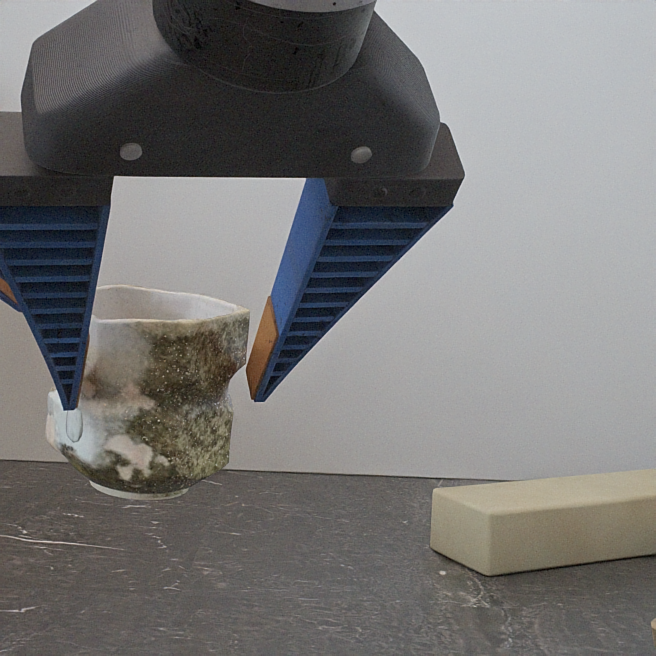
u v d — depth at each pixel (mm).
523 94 1050
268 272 1065
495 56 1047
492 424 1076
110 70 314
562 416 1075
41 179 341
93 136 322
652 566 844
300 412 1076
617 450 1078
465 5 1044
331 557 838
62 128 320
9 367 1074
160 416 444
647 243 1061
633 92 1049
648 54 1046
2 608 711
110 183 349
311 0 284
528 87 1050
